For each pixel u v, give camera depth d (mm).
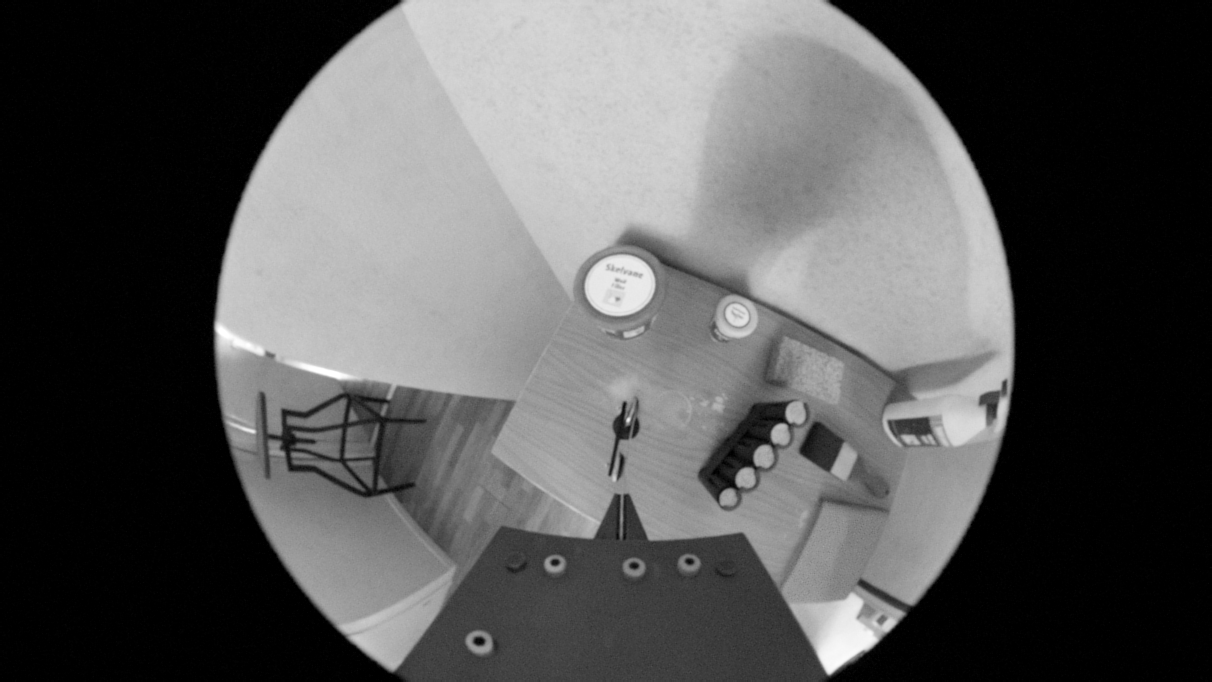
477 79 159
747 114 124
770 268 263
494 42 111
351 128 105
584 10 77
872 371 256
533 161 279
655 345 314
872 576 238
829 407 256
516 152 272
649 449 275
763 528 223
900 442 199
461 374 483
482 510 814
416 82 134
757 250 250
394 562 510
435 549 733
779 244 224
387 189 197
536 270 587
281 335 119
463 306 418
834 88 64
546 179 307
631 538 80
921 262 112
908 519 253
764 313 308
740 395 280
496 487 841
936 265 98
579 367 317
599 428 290
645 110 160
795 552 202
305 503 343
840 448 224
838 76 54
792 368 253
